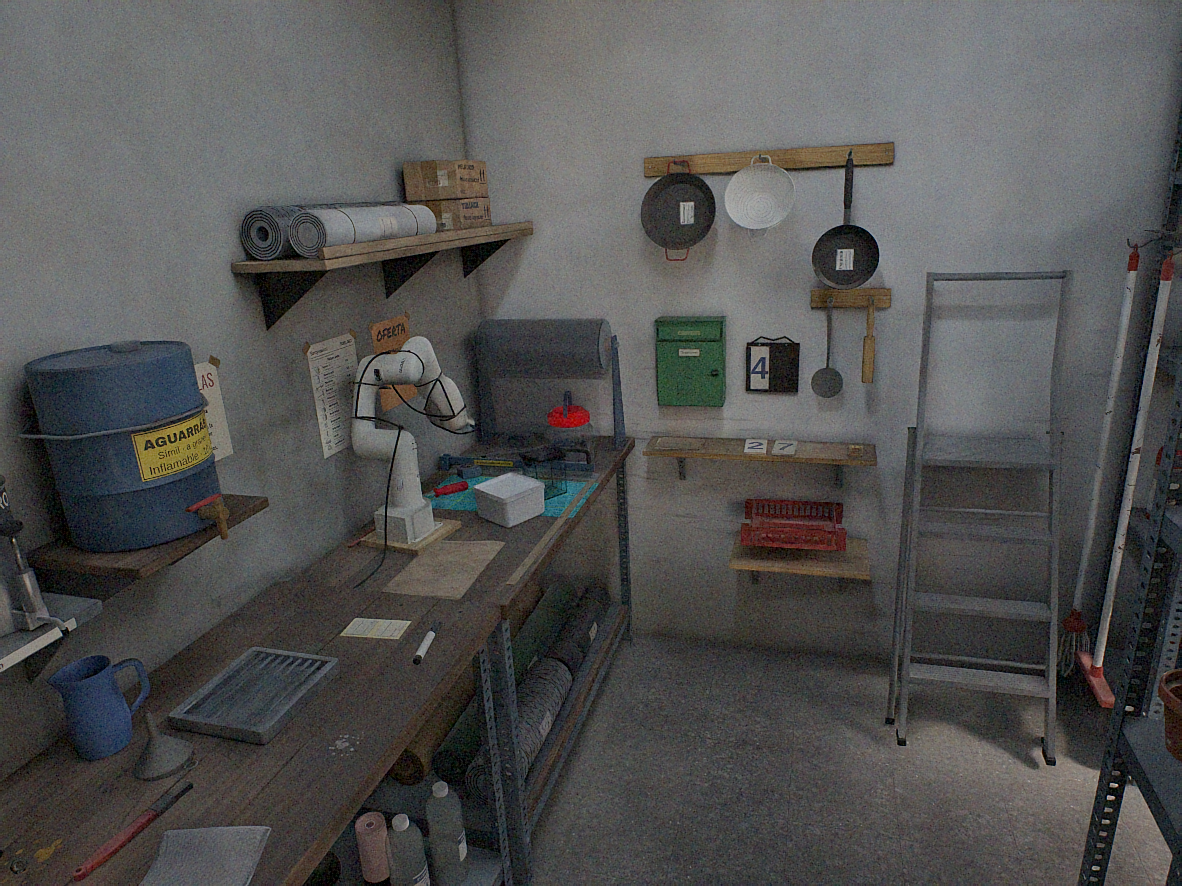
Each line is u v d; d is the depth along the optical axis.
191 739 1.292
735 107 2.435
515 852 1.990
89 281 1.336
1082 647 2.492
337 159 2.004
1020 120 2.234
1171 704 1.079
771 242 2.533
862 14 2.261
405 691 1.394
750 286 2.596
